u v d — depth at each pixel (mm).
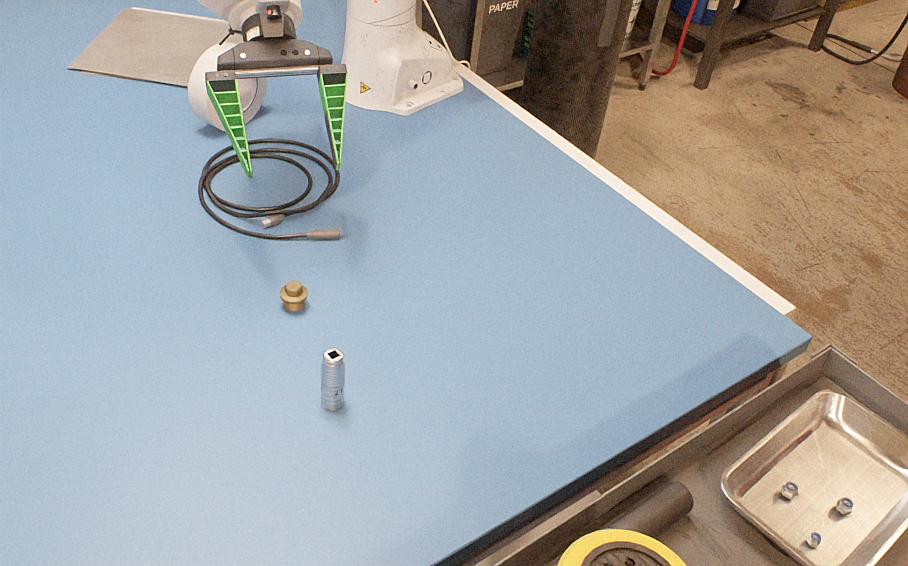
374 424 962
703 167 2906
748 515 764
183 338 1026
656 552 561
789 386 925
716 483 831
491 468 936
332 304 1098
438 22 2782
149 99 1409
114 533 828
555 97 2315
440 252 1201
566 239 1256
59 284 1069
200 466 895
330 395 952
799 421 867
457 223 1255
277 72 1048
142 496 861
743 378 1085
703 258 1260
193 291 1087
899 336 2366
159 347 1011
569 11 2166
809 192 2865
